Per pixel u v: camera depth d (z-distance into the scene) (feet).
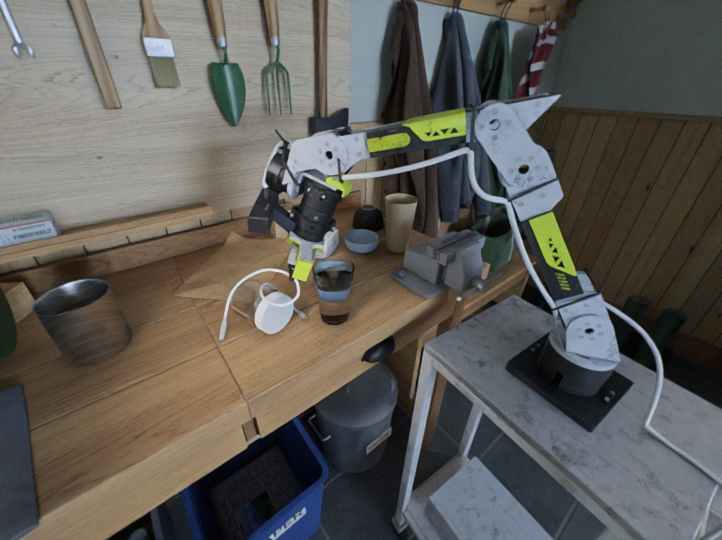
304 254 1.538
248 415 1.604
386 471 3.987
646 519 1.190
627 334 5.383
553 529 3.488
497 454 4.182
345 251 2.930
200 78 2.373
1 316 1.684
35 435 1.405
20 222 1.951
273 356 1.817
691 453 1.403
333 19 2.803
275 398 1.682
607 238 6.048
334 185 1.519
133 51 2.084
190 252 2.884
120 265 2.574
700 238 5.054
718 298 5.103
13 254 1.947
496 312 2.243
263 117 2.775
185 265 2.684
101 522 1.452
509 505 2.795
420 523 2.942
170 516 3.497
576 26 5.467
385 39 3.376
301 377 1.747
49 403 1.543
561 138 6.136
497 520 2.699
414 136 1.256
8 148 1.916
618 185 5.664
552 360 1.635
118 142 2.228
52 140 2.019
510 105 1.123
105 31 1.968
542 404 1.609
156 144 2.371
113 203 2.355
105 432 1.420
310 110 3.019
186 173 2.578
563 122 6.028
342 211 3.811
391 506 3.662
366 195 4.101
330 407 3.457
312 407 4.754
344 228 3.379
